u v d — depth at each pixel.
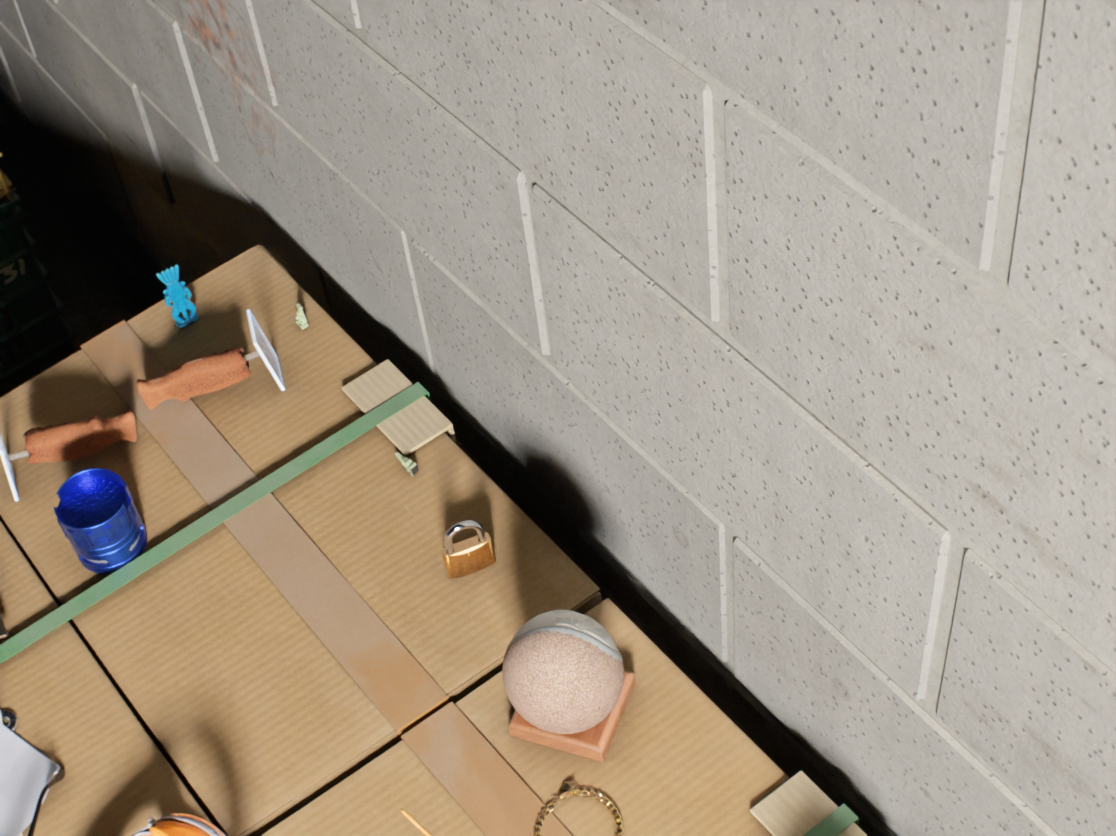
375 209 1.488
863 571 1.094
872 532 1.055
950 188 0.800
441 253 1.407
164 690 1.382
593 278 1.189
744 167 0.948
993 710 1.051
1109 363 0.774
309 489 1.498
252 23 1.487
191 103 1.776
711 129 0.959
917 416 0.941
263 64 1.524
